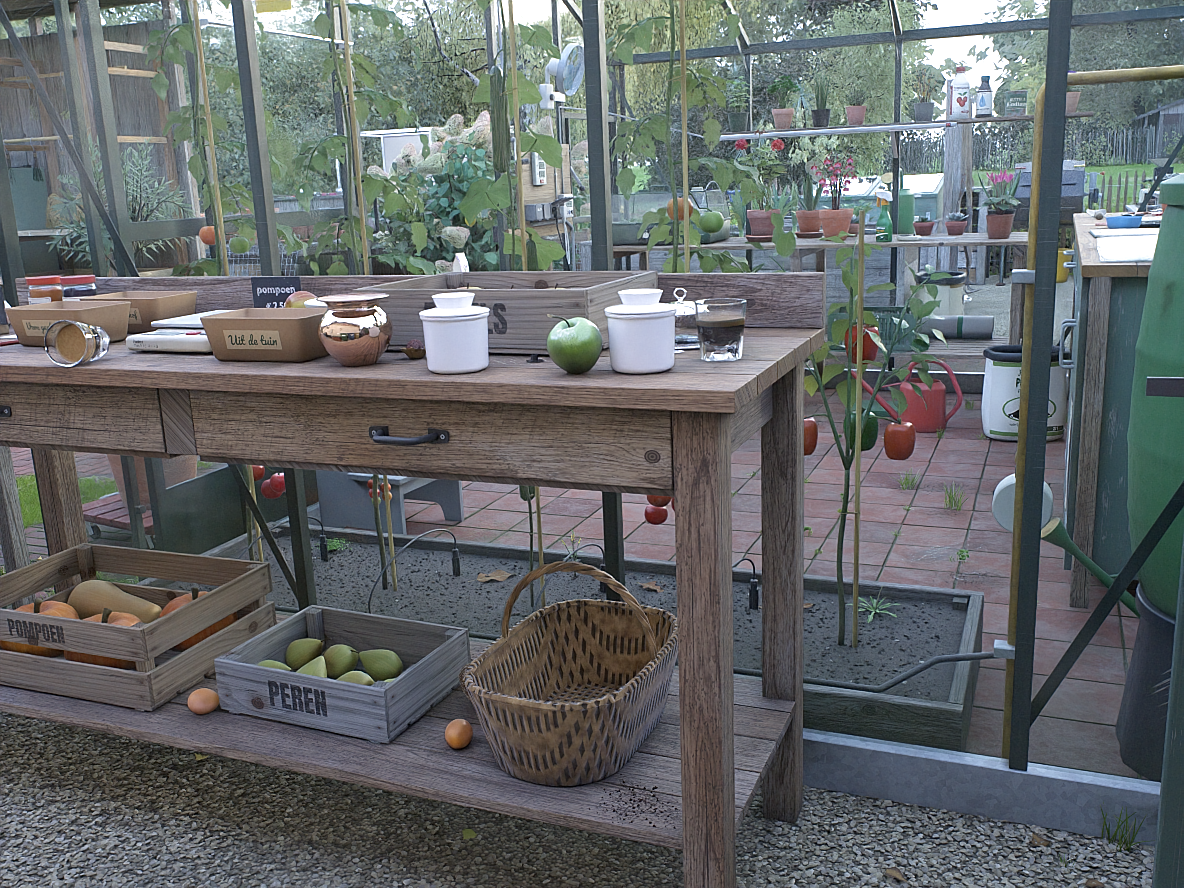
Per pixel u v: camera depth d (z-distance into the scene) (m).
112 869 1.907
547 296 1.588
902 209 6.702
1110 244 3.241
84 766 2.255
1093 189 10.057
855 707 2.083
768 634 1.888
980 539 3.393
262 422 1.636
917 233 5.288
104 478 4.542
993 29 5.123
